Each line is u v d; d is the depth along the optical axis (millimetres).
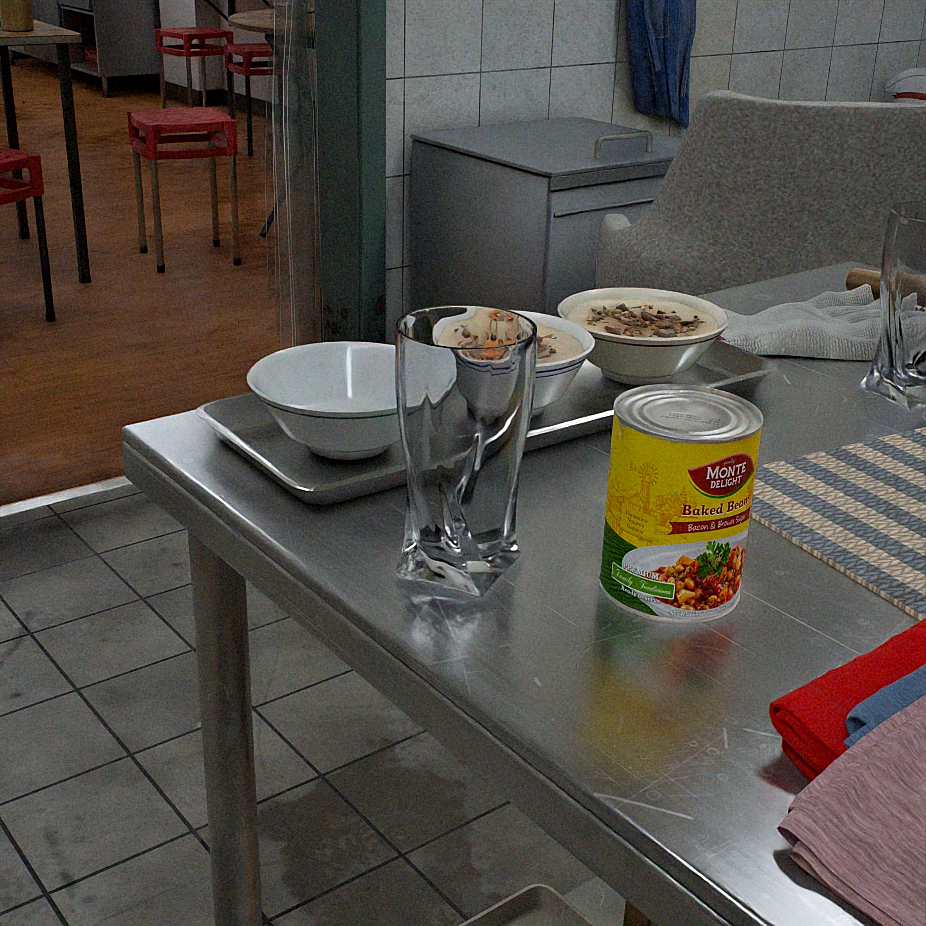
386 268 2754
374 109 2582
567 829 543
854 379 984
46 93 7430
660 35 2942
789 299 1176
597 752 548
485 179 2481
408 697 628
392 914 1568
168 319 3670
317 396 858
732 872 483
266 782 1792
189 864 1638
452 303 2663
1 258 4206
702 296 1177
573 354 874
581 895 1330
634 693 589
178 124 3936
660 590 642
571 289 2458
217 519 767
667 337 926
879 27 3498
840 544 724
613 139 2452
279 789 1779
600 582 679
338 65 2587
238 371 3295
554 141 2600
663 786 528
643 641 631
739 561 650
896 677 574
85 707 1942
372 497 771
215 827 973
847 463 829
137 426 861
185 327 3608
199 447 832
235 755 943
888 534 738
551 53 2829
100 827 1698
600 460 830
